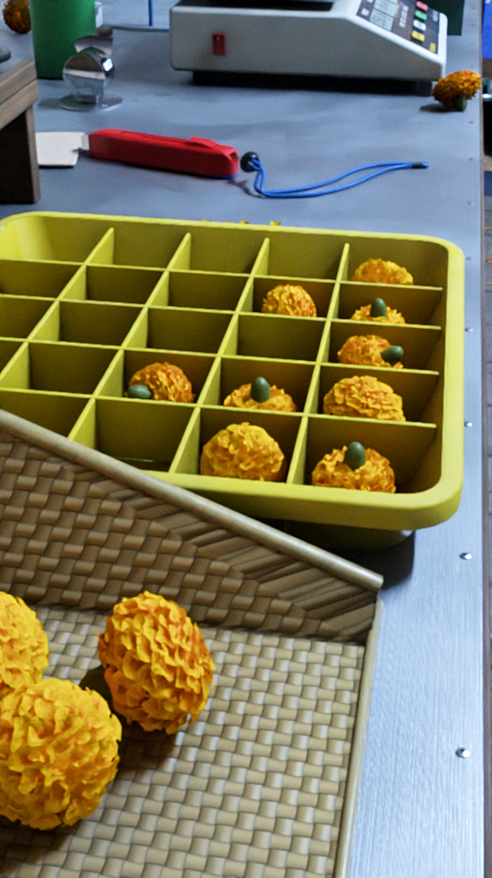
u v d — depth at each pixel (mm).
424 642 501
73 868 395
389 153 1118
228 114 1234
